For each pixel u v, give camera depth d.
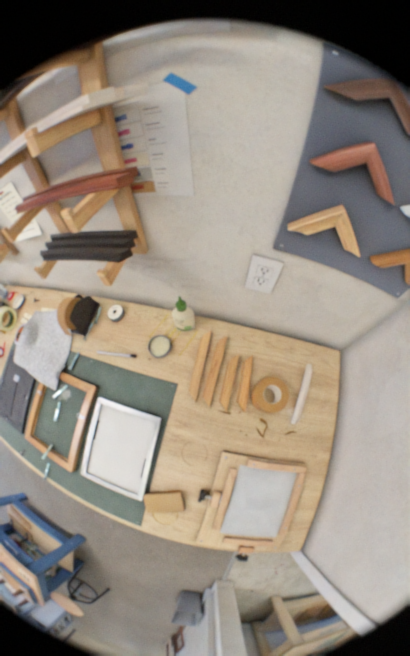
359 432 0.423
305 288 0.433
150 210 0.330
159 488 0.476
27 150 0.136
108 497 0.452
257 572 0.886
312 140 0.137
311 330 0.593
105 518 1.072
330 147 0.135
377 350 0.433
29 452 0.478
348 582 0.136
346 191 0.186
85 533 0.986
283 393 0.529
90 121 0.116
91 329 0.654
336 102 0.065
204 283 0.525
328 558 0.260
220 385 0.587
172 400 0.568
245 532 0.407
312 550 0.341
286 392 0.530
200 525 0.433
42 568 0.362
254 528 0.412
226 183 0.252
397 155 0.084
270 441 0.526
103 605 0.563
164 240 0.405
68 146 0.173
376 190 0.149
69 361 0.607
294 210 0.256
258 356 0.618
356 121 0.077
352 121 0.080
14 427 0.492
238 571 0.903
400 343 0.340
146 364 0.609
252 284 0.470
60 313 0.526
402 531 0.125
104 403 0.541
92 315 0.655
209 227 0.349
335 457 0.490
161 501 0.440
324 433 0.526
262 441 0.527
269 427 0.541
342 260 0.309
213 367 0.586
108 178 0.198
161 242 0.413
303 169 0.185
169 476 0.490
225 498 0.439
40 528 0.763
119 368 0.601
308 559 0.321
